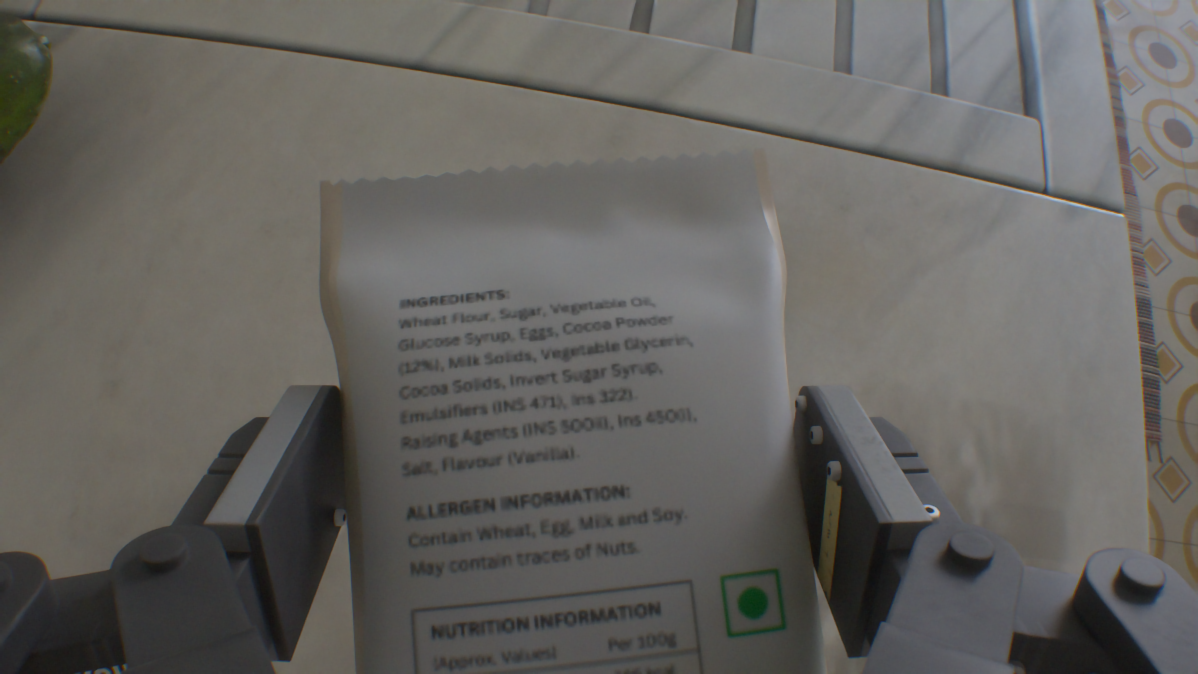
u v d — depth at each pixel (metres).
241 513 0.092
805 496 0.123
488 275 0.125
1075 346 0.301
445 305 0.121
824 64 0.351
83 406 0.267
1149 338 1.268
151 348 0.277
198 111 0.314
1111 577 0.081
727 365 0.117
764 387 0.117
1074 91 0.349
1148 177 1.396
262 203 0.300
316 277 0.291
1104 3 1.556
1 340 0.274
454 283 0.124
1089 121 0.343
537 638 0.104
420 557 0.106
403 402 0.114
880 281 0.305
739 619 0.106
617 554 0.107
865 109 0.334
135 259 0.289
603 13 0.352
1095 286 0.312
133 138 0.307
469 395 0.114
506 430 0.112
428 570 0.106
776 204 0.314
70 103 0.312
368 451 0.112
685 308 0.122
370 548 0.108
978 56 0.360
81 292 0.283
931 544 0.087
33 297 0.280
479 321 0.119
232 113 0.314
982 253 0.313
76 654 0.076
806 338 0.295
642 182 0.138
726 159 0.140
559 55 0.334
